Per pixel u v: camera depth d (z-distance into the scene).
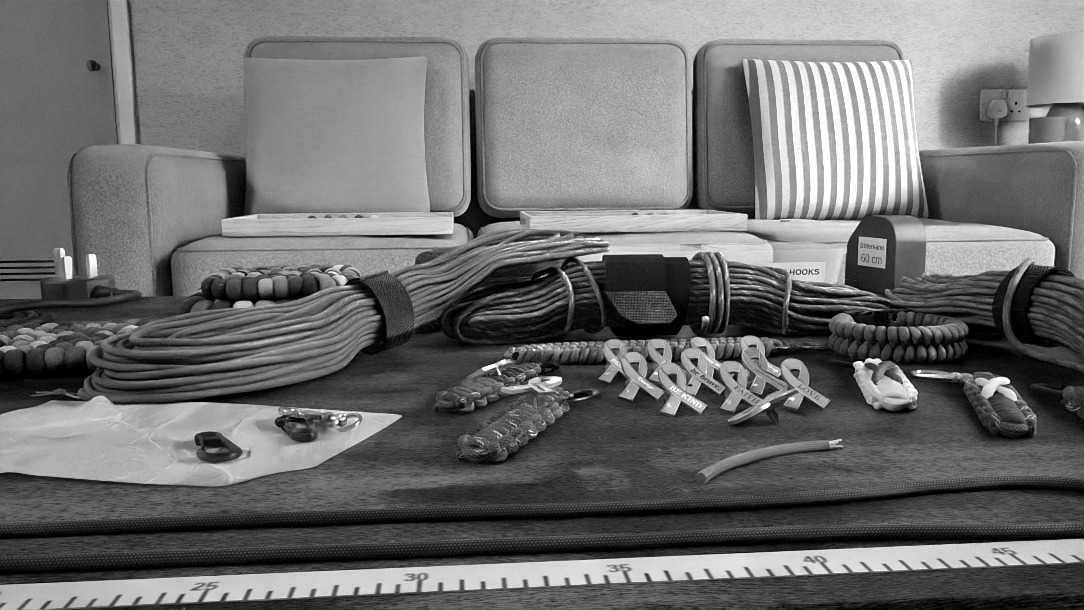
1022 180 1.808
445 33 2.395
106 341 0.412
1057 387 0.408
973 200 1.984
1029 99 2.370
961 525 0.244
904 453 0.320
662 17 2.438
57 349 0.453
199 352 0.401
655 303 0.529
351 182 1.938
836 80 2.080
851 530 0.242
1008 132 2.568
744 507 0.266
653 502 0.263
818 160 2.031
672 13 2.439
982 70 2.536
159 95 2.355
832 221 2.040
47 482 0.295
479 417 0.372
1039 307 0.479
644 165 2.161
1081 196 1.678
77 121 3.516
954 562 0.229
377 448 0.330
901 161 2.051
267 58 2.091
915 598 0.210
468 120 2.156
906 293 0.564
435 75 2.116
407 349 0.522
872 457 0.316
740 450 0.325
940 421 0.361
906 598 0.210
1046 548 0.237
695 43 2.456
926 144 2.552
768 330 0.556
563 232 0.595
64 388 0.429
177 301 0.736
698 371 0.414
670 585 0.218
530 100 2.131
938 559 0.230
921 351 0.466
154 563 0.228
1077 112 2.324
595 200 2.160
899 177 2.046
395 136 1.972
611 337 0.556
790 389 0.388
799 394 0.383
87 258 0.727
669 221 1.654
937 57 2.519
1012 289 0.487
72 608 0.208
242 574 0.225
